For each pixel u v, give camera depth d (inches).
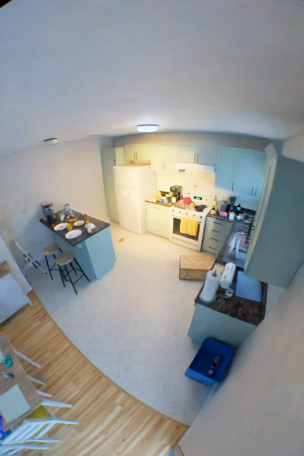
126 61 12.83
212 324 53.71
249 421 11.85
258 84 15.55
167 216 136.54
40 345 58.09
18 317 68.97
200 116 50.64
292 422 4.82
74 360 55.95
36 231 111.96
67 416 29.96
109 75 16.40
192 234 123.82
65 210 117.60
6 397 15.29
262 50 6.84
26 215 100.55
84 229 95.83
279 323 27.16
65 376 47.48
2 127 22.33
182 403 41.94
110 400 41.80
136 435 28.27
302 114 20.52
